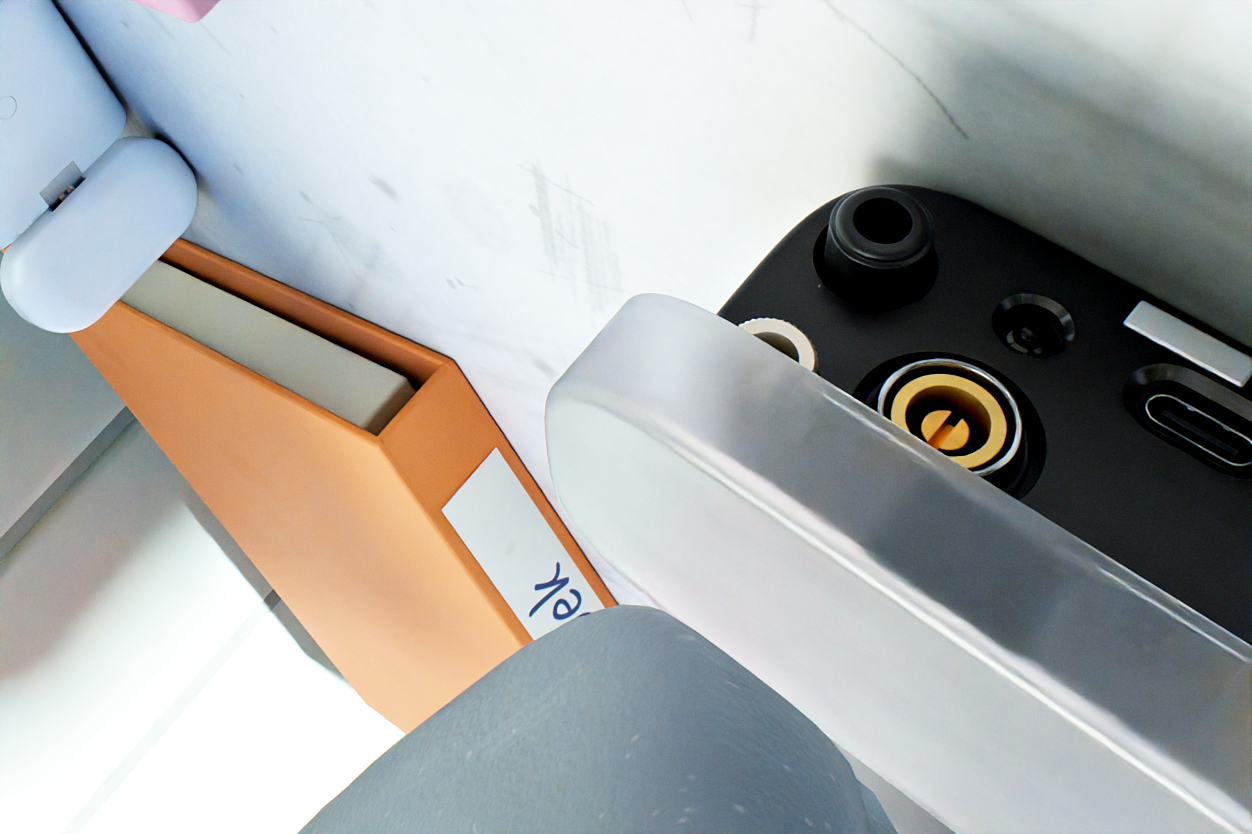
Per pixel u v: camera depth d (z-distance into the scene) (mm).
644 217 235
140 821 588
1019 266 176
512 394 321
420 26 242
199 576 577
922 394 170
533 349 298
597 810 70
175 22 309
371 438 326
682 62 201
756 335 172
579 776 72
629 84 213
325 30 265
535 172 249
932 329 175
